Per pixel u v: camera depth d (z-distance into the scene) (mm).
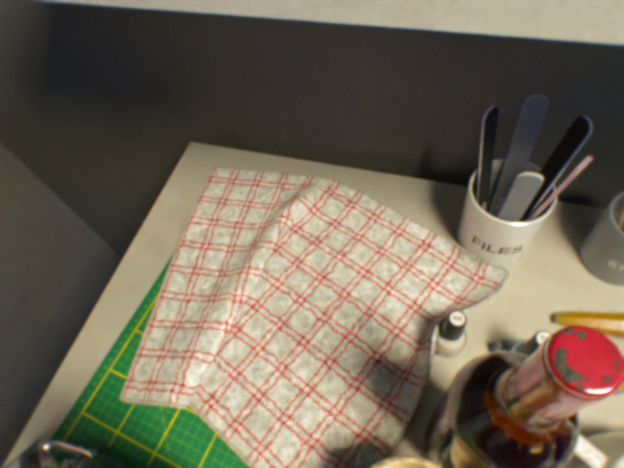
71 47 614
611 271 468
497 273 486
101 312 549
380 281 516
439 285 507
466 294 492
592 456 344
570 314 461
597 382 166
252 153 654
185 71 586
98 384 499
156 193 920
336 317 500
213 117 650
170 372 473
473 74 459
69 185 1022
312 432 441
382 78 499
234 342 500
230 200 608
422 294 503
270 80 553
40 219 1068
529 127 425
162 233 600
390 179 598
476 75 459
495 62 441
